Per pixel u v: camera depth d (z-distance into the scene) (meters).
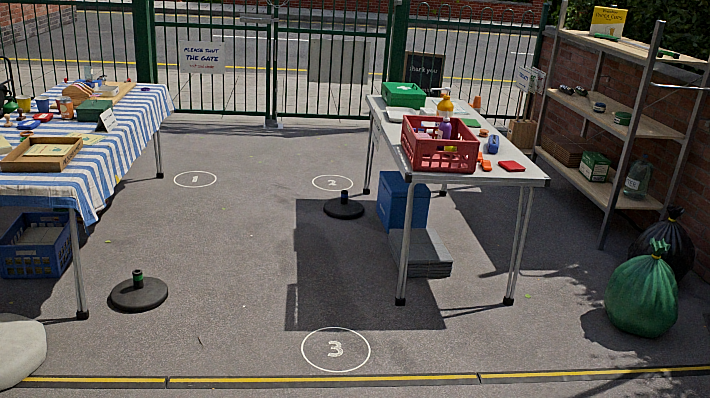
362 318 2.736
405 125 2.795
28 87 6.279
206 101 6.197
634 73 4.044
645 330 2.651
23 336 2.255
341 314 2.754
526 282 3.149
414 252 3.157
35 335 2.281
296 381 2.288
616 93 4.269
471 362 2.488
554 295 3.043
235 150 4.808
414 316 2.781
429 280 3.101
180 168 4.347
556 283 3.160
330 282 3.013
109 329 2.513
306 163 4.639
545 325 2.781
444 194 4.198
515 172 2.652
